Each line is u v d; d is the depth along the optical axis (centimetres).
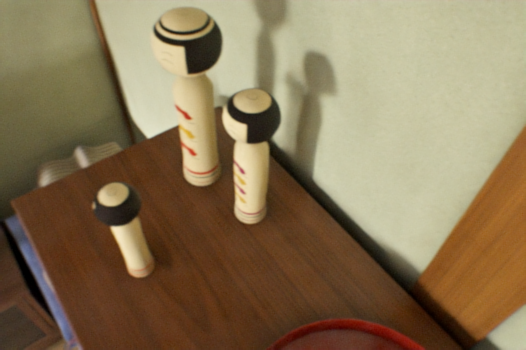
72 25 151.0
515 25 38.7
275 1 65.8
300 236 73.5
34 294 162.5
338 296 66.9
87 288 66.8
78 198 77.4
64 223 74.1
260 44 74.8
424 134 53.4
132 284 67.4
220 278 68.4
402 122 55.5
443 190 55.1
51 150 179.6
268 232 73.9
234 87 90.7
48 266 69.0
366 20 52.7
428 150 54.1
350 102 62.2
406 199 61.8
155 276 68.3
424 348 59.5
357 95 60.3
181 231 73.6
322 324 62.0
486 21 40.6
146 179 80.5
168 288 67.1
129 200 54.5
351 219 76.6
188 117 67.2
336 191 76.4
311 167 79.7
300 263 70.3
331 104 66.1
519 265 48.5
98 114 182.1
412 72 50.5
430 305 66.0
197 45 56.1
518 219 45.8
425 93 50.4
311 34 62.4
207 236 73.1
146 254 65.5
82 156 167.3
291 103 75.3
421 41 47.6
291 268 69.7
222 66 90.8
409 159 57.6
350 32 55.8
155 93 139.9
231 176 81.4
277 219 75.6
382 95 56.3
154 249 71.3
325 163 75.2
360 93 59.6
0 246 160.1
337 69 61.2
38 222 74.1
